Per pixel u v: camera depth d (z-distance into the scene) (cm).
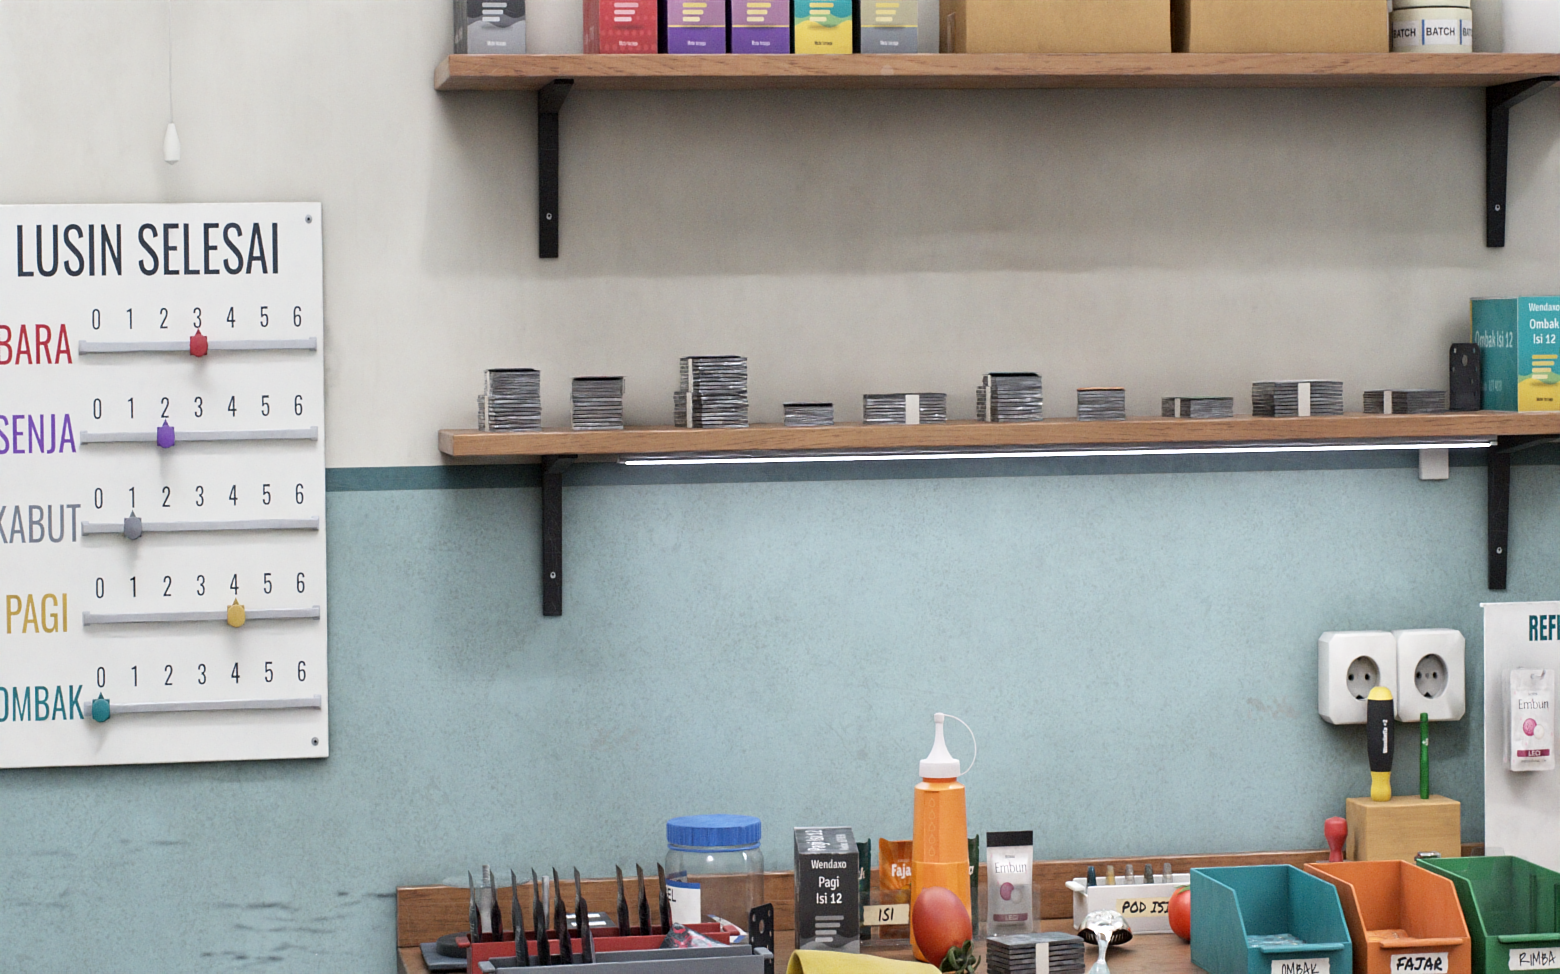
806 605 394.6
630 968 344.0
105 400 380.2
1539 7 392.4
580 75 369.2
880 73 374.5
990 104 397.0
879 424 380.1
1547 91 407.9
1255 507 403.1
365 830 387.0
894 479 396.0
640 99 390.4
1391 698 398.8
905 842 381.0
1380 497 405.5
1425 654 402.6
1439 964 353.7
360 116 385.3
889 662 396.3
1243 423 381.9
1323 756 405.0
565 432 369.7
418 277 386.7
